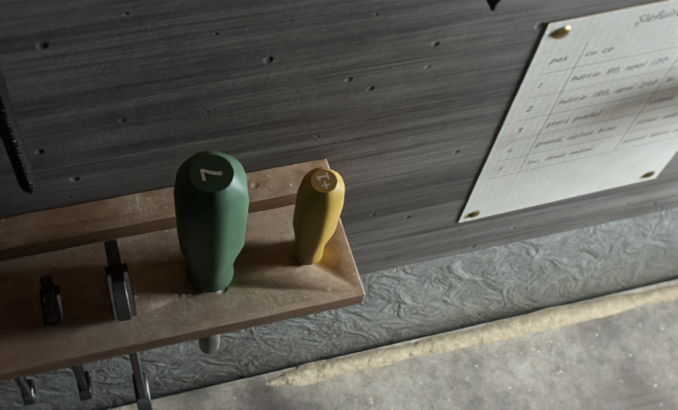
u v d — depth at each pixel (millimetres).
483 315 913
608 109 504
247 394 871
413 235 596
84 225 439
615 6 414
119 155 417
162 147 420
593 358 916
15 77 348
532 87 459
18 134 307
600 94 485
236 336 774
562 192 595
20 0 312
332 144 459
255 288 442
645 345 928
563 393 895
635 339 930
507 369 903
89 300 432
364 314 811
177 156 431
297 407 868
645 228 802
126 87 372
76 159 410
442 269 759
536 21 408
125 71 363
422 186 532
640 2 416
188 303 435
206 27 351
